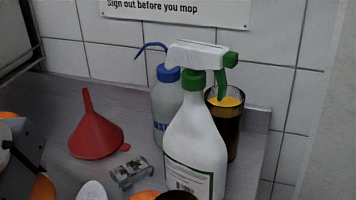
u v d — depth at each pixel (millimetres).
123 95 732
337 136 623
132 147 640
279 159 702
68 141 648
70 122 715
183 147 465
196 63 395
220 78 392
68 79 766
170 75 555
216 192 489
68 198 537
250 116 645
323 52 546
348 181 671
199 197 499
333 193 702
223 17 570
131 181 552
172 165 498
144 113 734
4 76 692
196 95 425
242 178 562
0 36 649
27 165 431
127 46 680
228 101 568
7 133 376
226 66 376
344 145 628
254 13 552
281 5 529
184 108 442
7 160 393
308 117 623
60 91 798
